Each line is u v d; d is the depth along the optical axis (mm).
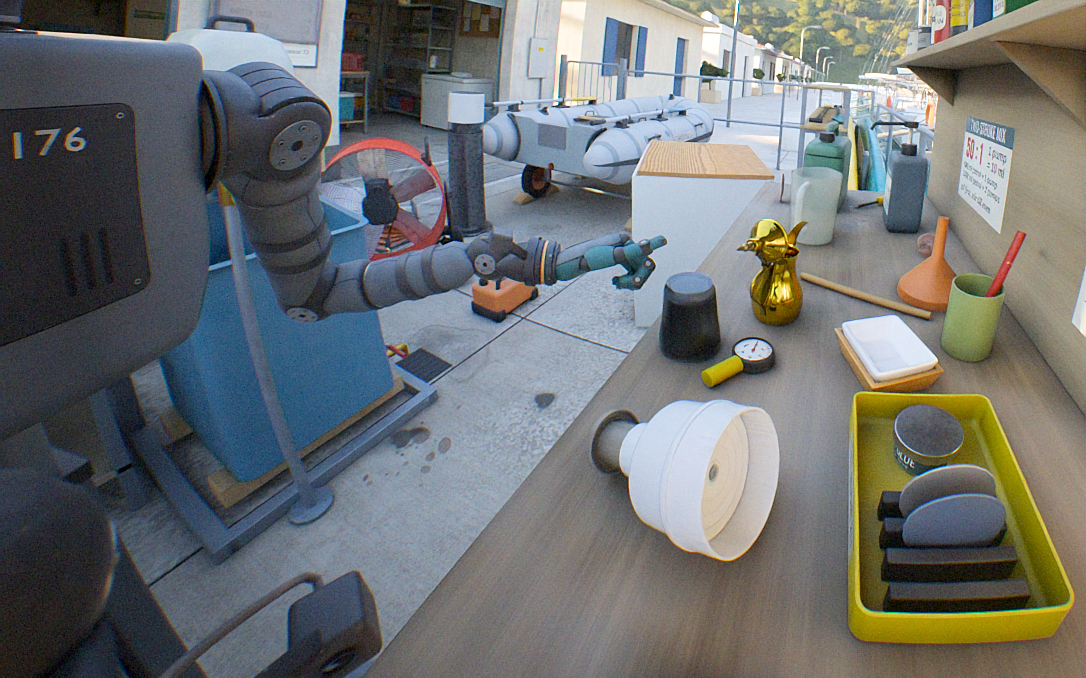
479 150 2152
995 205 731
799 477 275
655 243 470
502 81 4472
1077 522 204
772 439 268
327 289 279
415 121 4949
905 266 764
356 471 537
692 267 1660
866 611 137
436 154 3558
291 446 415
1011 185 671
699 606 153
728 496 229
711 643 131
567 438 273
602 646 117
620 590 153
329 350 606
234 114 156
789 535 215
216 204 578
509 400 975
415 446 679
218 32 532
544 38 5062
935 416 315
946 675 114
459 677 82
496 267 379
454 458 696
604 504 216
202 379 341
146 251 94
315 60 2038
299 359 527
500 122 2476
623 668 109
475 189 2111
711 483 219
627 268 499
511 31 4460
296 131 208
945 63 909
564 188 3340
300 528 366
